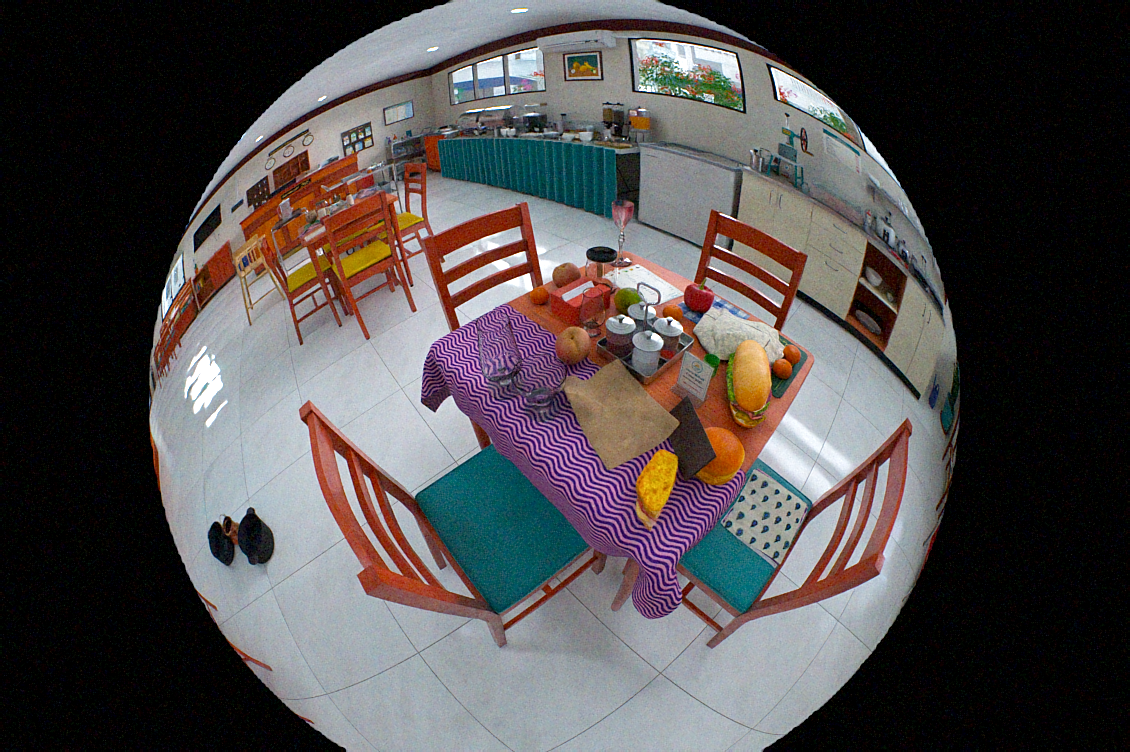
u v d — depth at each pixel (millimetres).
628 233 3035
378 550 1284
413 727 754
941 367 1346
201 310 3797
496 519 907
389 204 2086
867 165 1188
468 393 796
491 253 1232
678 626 1044
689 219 2717
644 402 733
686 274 2525
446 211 3814
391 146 5035
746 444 660
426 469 1544
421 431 1686
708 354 775
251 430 1736
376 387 1905
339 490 532
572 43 2392
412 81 4501
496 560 824
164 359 2796
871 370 1796
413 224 2448
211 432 1736
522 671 974
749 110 1936
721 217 1133
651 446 665
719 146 2501
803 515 820
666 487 569
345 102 3856
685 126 2611
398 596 418
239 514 1323
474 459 1033
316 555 1240
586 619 1101
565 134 3193
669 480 578
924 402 1530
